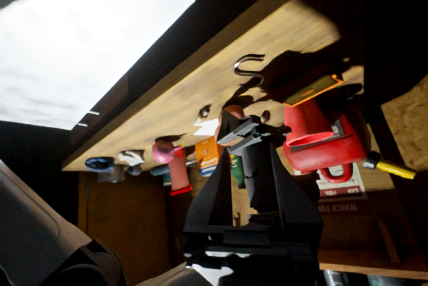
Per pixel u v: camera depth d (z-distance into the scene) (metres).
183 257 1.072
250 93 0.386
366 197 0.588
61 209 1.040
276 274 0.108
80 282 0.179
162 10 0.238
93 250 0.241
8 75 0.301
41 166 1.532
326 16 0.230
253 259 0.111
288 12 0.216
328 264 0.523
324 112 0.504
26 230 0.193
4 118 0.416
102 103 0.537
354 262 0.504
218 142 0.362
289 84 0.360
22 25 0.230
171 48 0.375
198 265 0.118
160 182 1.255
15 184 0.212
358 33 0.267
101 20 0.238
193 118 0.463
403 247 0.528
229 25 0.256
